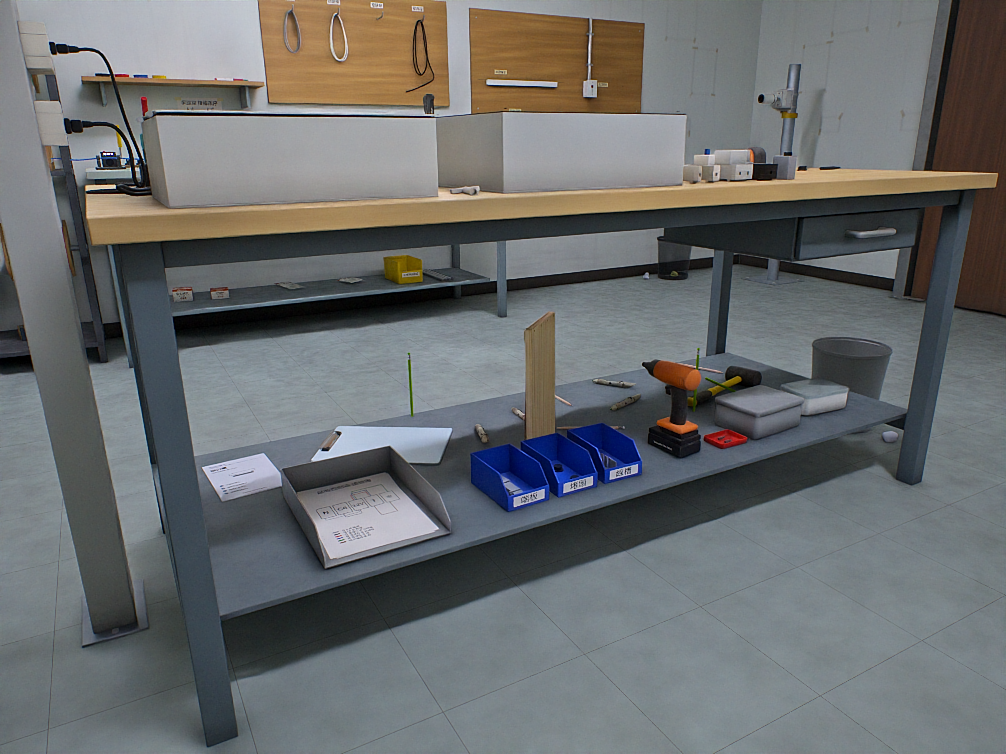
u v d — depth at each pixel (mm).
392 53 4037
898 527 1836
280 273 4079
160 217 914
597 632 1453
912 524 1850
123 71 3464
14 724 1234
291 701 1280
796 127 5166
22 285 1238
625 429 1954
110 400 2816
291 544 1405
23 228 1217
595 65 4689
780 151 4862
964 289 4161
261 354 3420
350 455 1644
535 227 1233
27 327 1258
